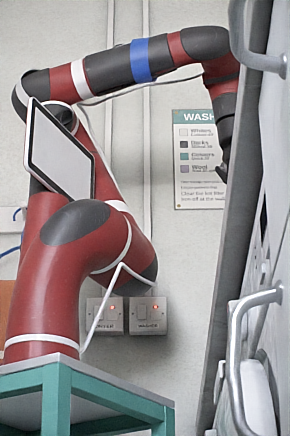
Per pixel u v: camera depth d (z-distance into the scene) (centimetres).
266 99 78.1
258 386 86.3
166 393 202.7
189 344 208.2
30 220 170.3
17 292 160.5
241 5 59.5
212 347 145.0
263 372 89.7
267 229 86.5
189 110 238.6
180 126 236.3
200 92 241.6
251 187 99.3
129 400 148.8
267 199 78.9
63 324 158.1
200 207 224.8
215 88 192.8
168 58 183.9
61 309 158.7
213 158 231.5
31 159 167.0
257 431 80.6
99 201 168.3
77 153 185.3
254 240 98.4
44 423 132.7
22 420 167.0
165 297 210.7
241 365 94.1
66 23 254.1
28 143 167.1
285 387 67.8
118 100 240.8
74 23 254.0
